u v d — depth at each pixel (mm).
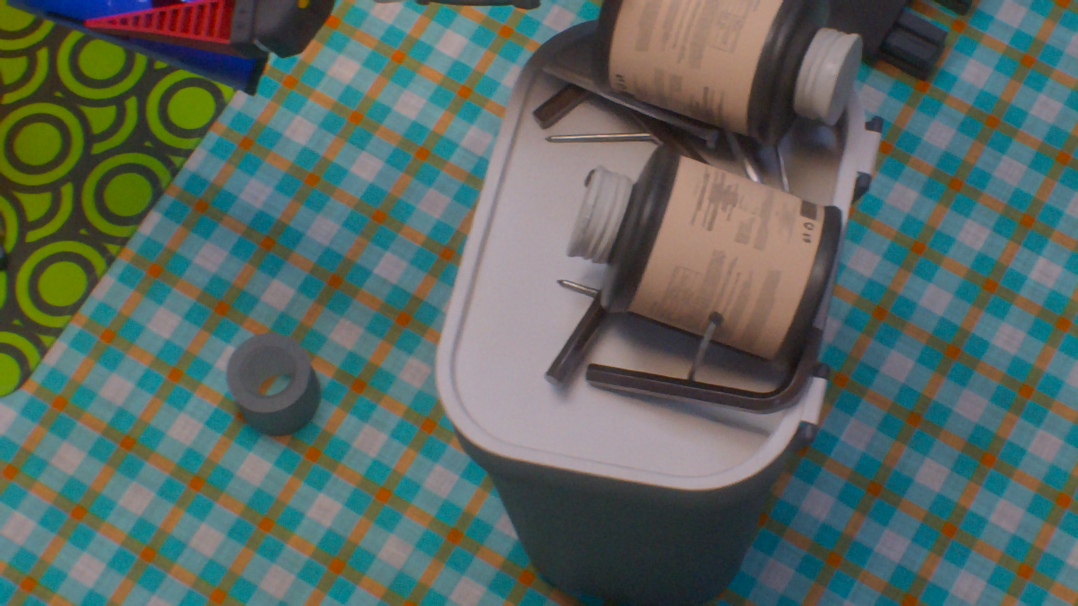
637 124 1276
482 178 1628
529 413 1213
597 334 1229
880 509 1535
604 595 1474
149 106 1646
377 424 1559
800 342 1161
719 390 1183
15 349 1576
